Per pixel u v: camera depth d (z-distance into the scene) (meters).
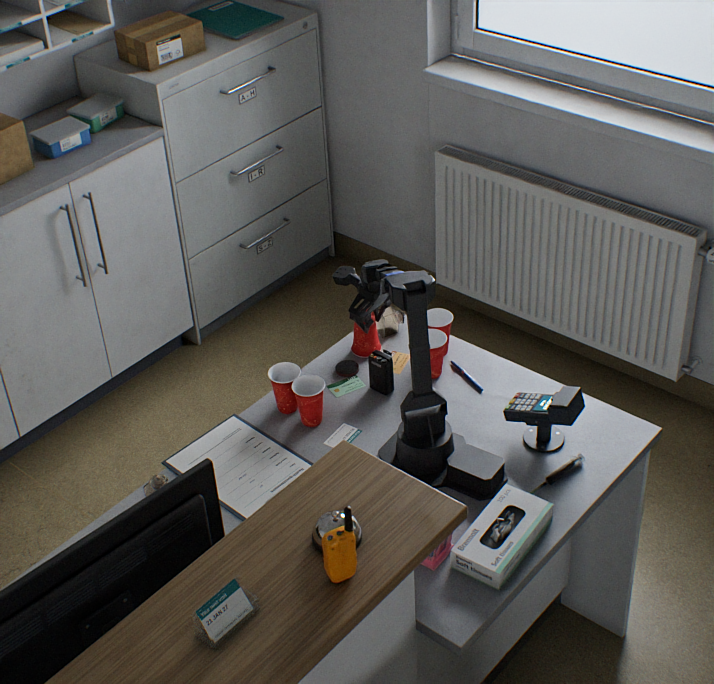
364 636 2.073
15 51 3.353
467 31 3.874
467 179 3.918
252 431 2.695
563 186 3.728
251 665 1.710
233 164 4.054
